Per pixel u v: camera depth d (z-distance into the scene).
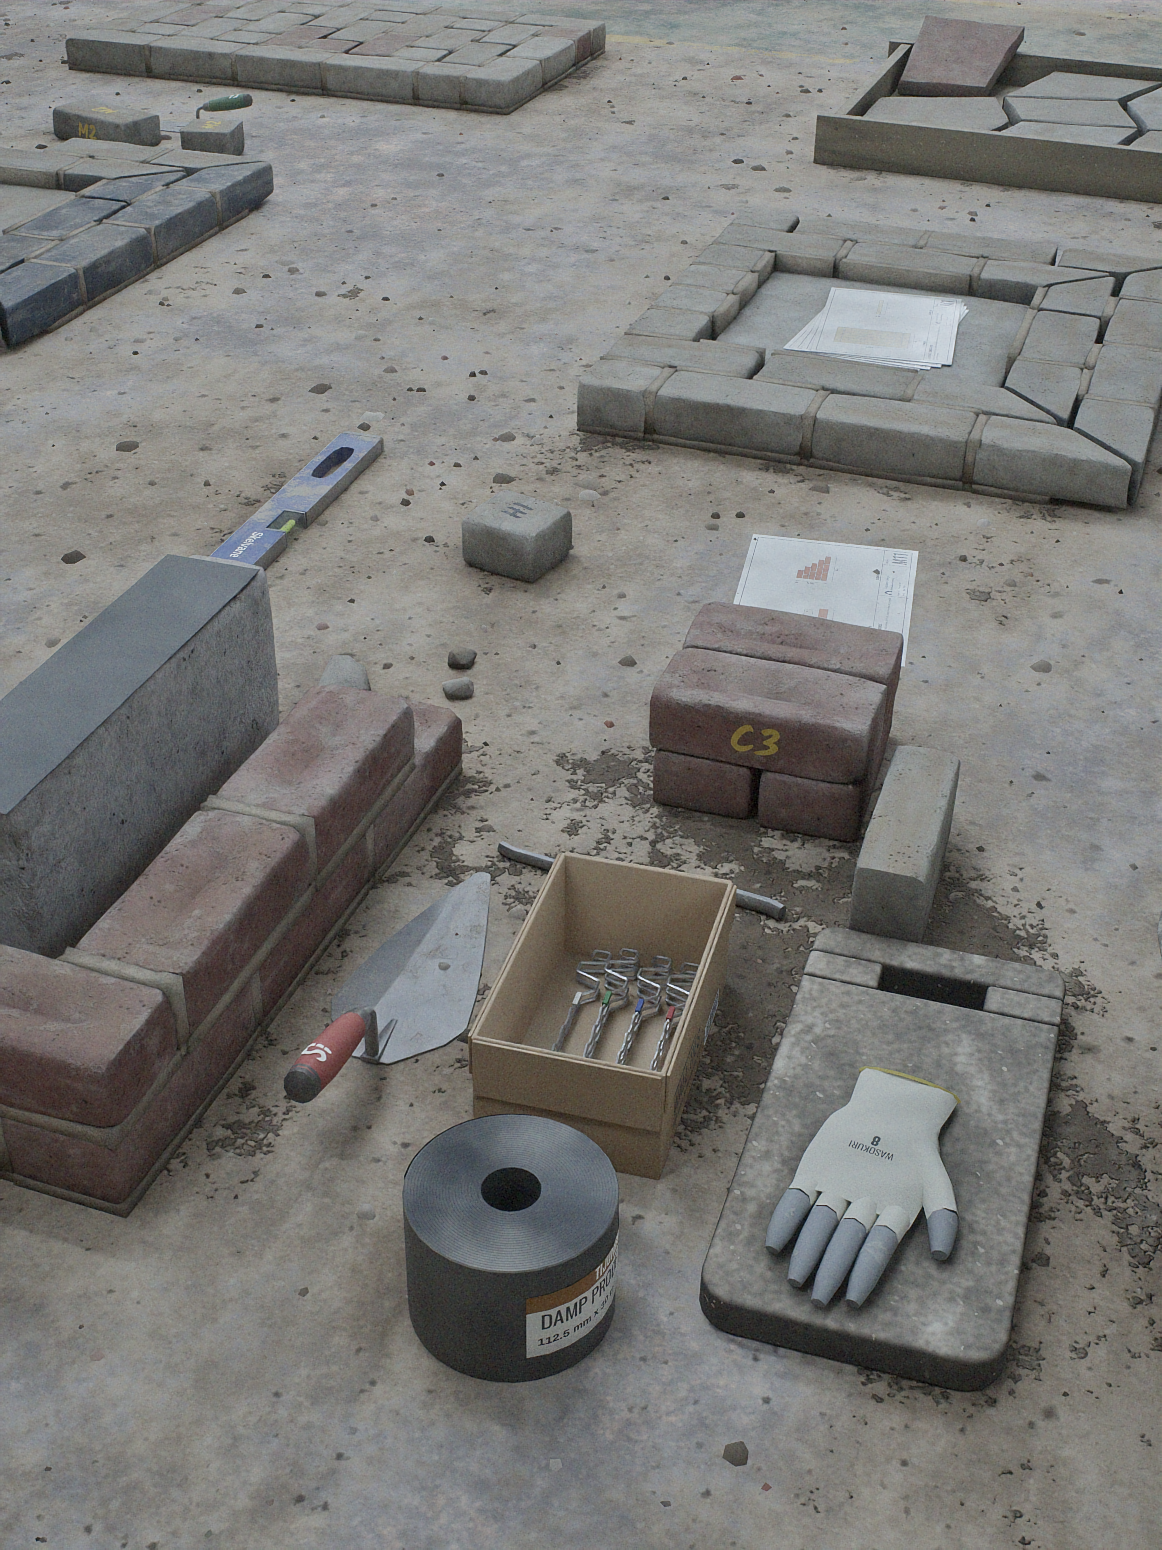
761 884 1.790
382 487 2.511
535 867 1.806
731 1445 1.257
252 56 4.247
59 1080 1.361
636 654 2.151
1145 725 2.042
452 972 1.670
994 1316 1.315
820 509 2.479
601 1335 1.330
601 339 2.984
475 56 4.264
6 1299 1.356
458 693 2.053
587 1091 1.430
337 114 4.107
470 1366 1.300
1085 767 1.970
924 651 2.169
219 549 2.304
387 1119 1.518
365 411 2.726
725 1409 1.288
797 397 2.603
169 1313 1.348
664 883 1.624
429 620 2.209
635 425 2.643
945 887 1.791
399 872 1.796
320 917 1.665
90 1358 1.313
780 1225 1.353
